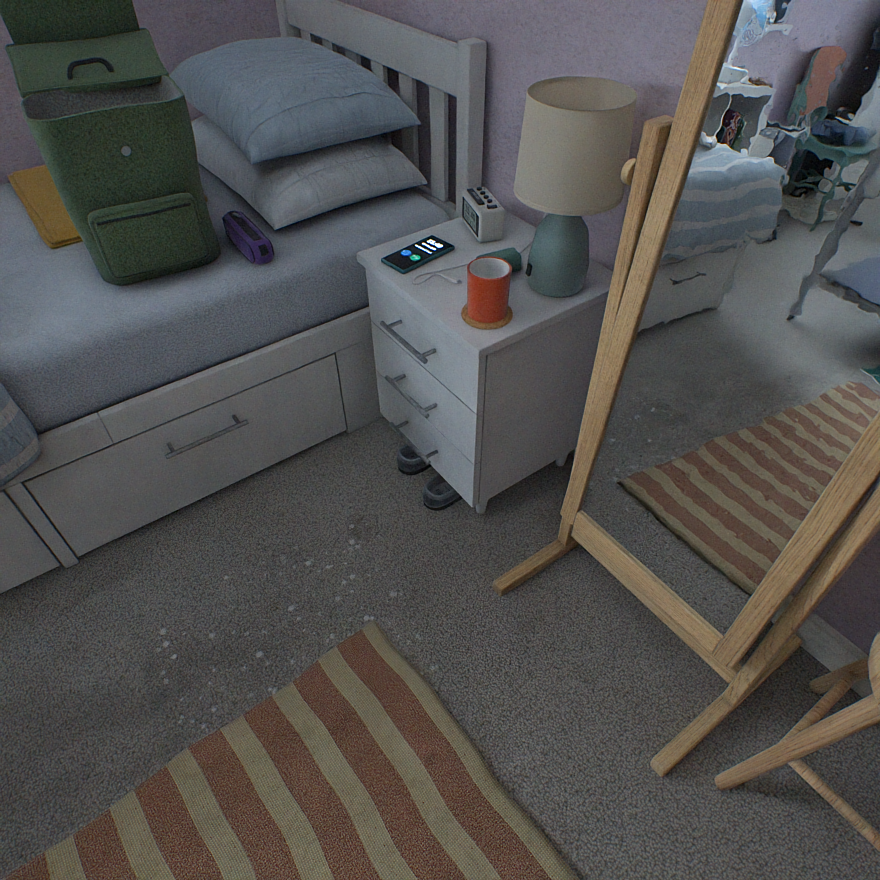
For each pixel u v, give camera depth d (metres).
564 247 1.194
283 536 1.573
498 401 1.305
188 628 1.399
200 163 1.749
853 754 1.207
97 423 1.334
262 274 1.413
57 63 1.246
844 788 1.166
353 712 1.261
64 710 1.274
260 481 1.700
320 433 1.751
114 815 1.131
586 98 1.138
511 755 1.210
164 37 1.840
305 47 1.652
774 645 1.066
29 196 1.634
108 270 1.287
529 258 1.260
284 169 1.500
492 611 1.424
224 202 1.634
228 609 1.432
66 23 1.264
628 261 0.971
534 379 1.337
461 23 1.420
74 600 1.450
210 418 1.500
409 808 1.141
